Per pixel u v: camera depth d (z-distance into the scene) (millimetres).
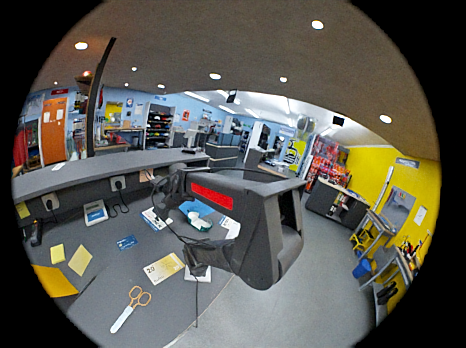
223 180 173
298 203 138
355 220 1974
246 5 279
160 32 589
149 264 300
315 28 287
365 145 2551
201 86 2655
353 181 3032
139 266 276
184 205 662
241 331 451
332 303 549
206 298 251
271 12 300
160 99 4157
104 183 453
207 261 210
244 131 8175
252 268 101
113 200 495
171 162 594
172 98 4602
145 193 653
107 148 1163
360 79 487
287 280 993
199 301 236
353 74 504
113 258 249
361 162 2721
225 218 649
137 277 237
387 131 784
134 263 277
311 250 1467
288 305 685
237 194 138
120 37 433
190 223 552
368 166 2238
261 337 379
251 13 359
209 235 513
